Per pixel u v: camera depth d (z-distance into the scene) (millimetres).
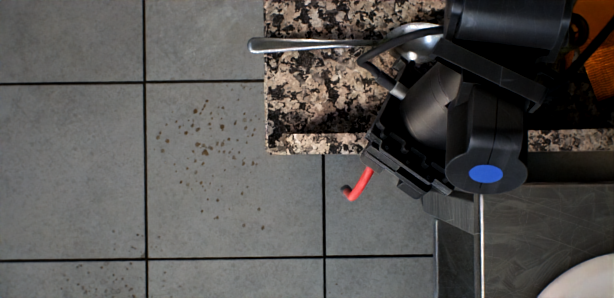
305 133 1195
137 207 2015
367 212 2015
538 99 801
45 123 2015
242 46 2015
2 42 2015
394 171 923
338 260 2015
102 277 2015
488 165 818
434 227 1801
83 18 2015
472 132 797
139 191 2015
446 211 1635
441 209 1699
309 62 1195
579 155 2015
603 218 1135
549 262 1135
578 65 814
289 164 2015
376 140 915
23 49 2015
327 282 2015
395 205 2015
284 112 1195
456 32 815
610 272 1120
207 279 2015
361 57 921
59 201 2015
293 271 2015
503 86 806
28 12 2015
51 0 2015
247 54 2015
